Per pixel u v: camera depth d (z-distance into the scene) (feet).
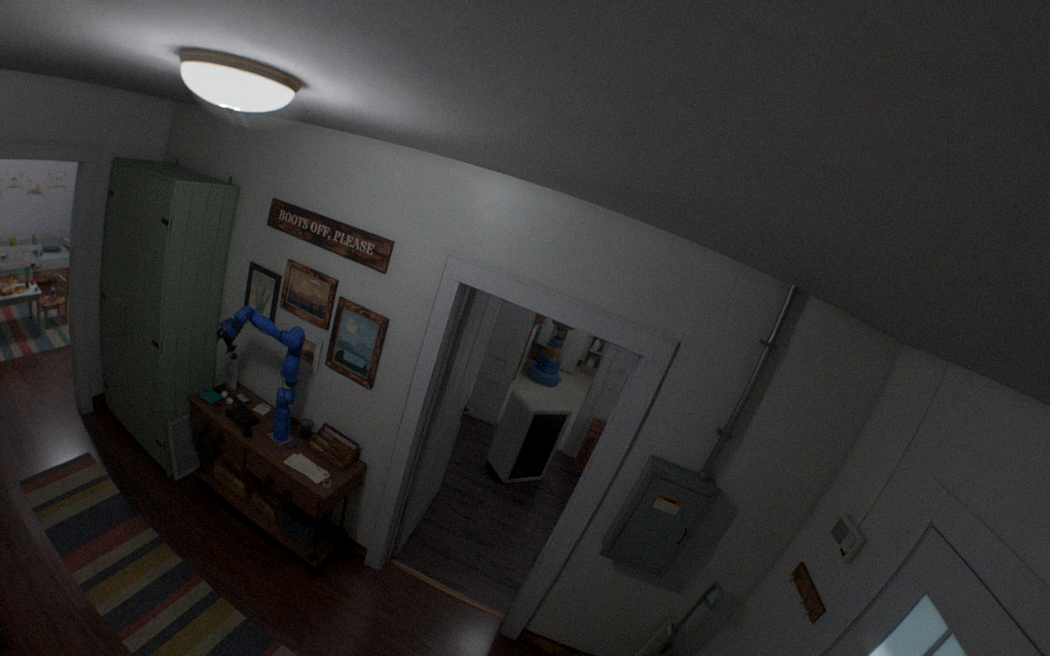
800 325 5.075
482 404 16.143
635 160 2.206
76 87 5.033
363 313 6.900
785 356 5.204
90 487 6.095
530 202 5.879
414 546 9.106
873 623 2.985
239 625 5.451
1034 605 1.112
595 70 1.181
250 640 5.289
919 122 0.560
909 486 3.522
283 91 2.624
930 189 0.764
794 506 5.451
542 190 5.802
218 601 5.671
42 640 2.837
